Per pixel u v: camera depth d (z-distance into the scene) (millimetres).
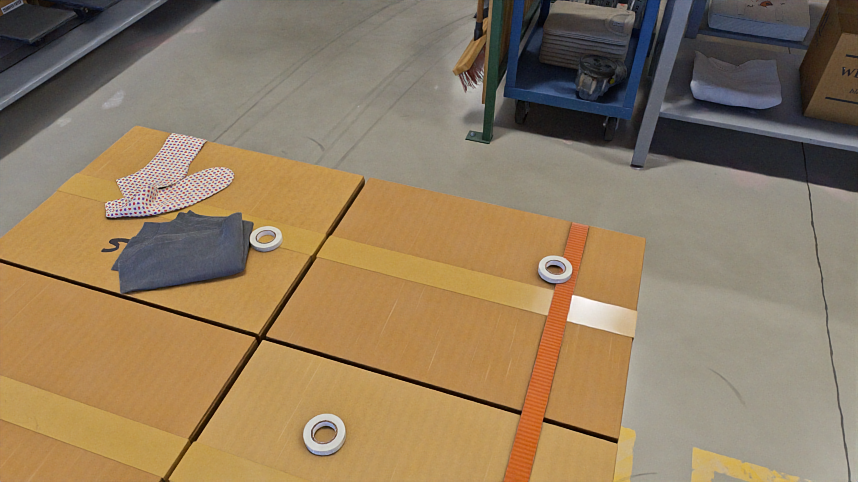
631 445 1542
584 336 852
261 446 733
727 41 3065
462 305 889
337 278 923
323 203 1042
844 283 1934
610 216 2143
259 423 754
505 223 1012
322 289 907
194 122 2518
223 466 715
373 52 2947
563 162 2356
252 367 811
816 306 1867
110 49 2939
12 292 897
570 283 916
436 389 800
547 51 2527
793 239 2072
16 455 722
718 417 1600
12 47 2525
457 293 905
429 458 725
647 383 1670
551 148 2419
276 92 2686
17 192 2198
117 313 872
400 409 770
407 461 722
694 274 1954
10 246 963
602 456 729
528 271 937
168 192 1053
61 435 740
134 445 732
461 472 713
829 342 1773
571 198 2208
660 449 1536
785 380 1681
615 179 2287
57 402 771
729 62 2502
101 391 783
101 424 750
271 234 984
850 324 1820
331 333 851
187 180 1075
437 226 1005
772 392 1654
